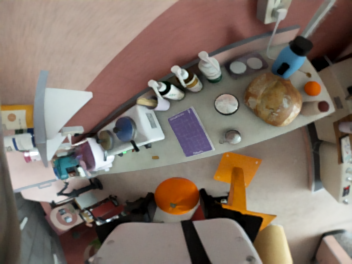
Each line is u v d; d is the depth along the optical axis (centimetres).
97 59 19.1
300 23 11.1
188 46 24.7
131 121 44.3
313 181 60.3
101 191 288.3
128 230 5.7
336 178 31.1
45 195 163.1
